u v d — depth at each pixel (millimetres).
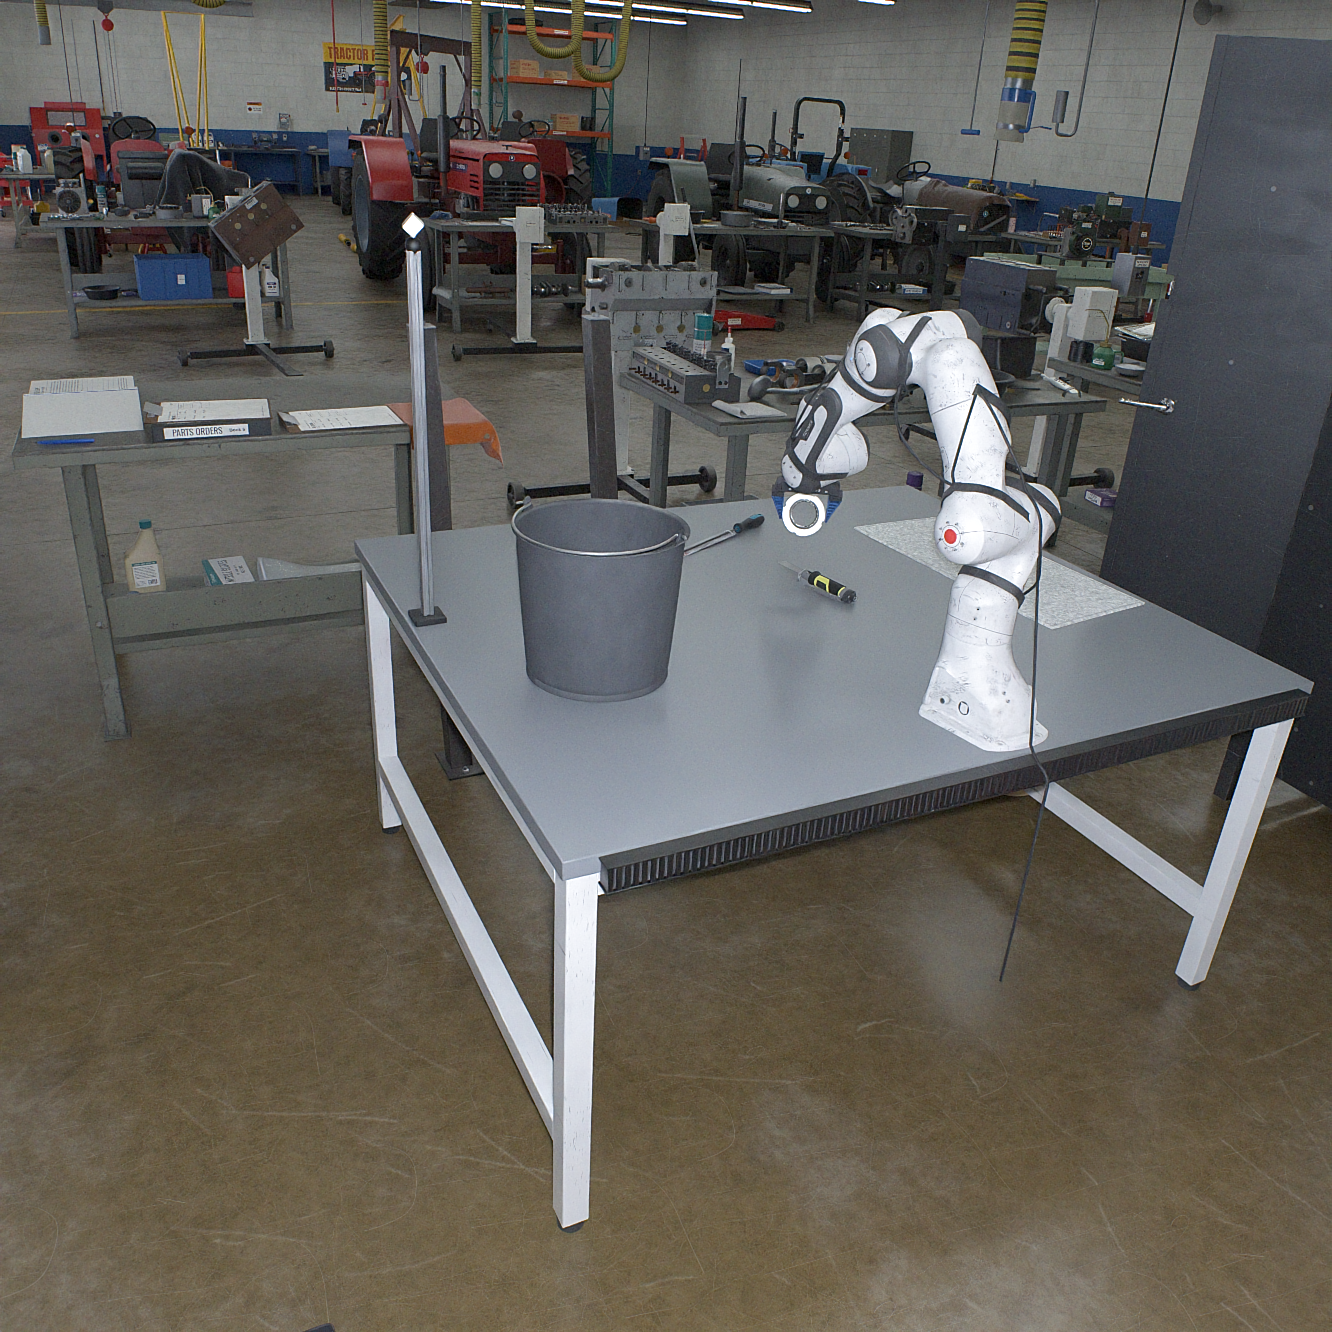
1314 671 2852
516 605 2217
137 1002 2219
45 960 2307
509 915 2542
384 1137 1966
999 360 4043
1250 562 2951
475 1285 1721
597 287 4536
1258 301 2733
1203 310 2809
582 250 9841
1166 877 2437
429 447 2851
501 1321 1670
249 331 7630
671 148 25996
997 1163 1989
